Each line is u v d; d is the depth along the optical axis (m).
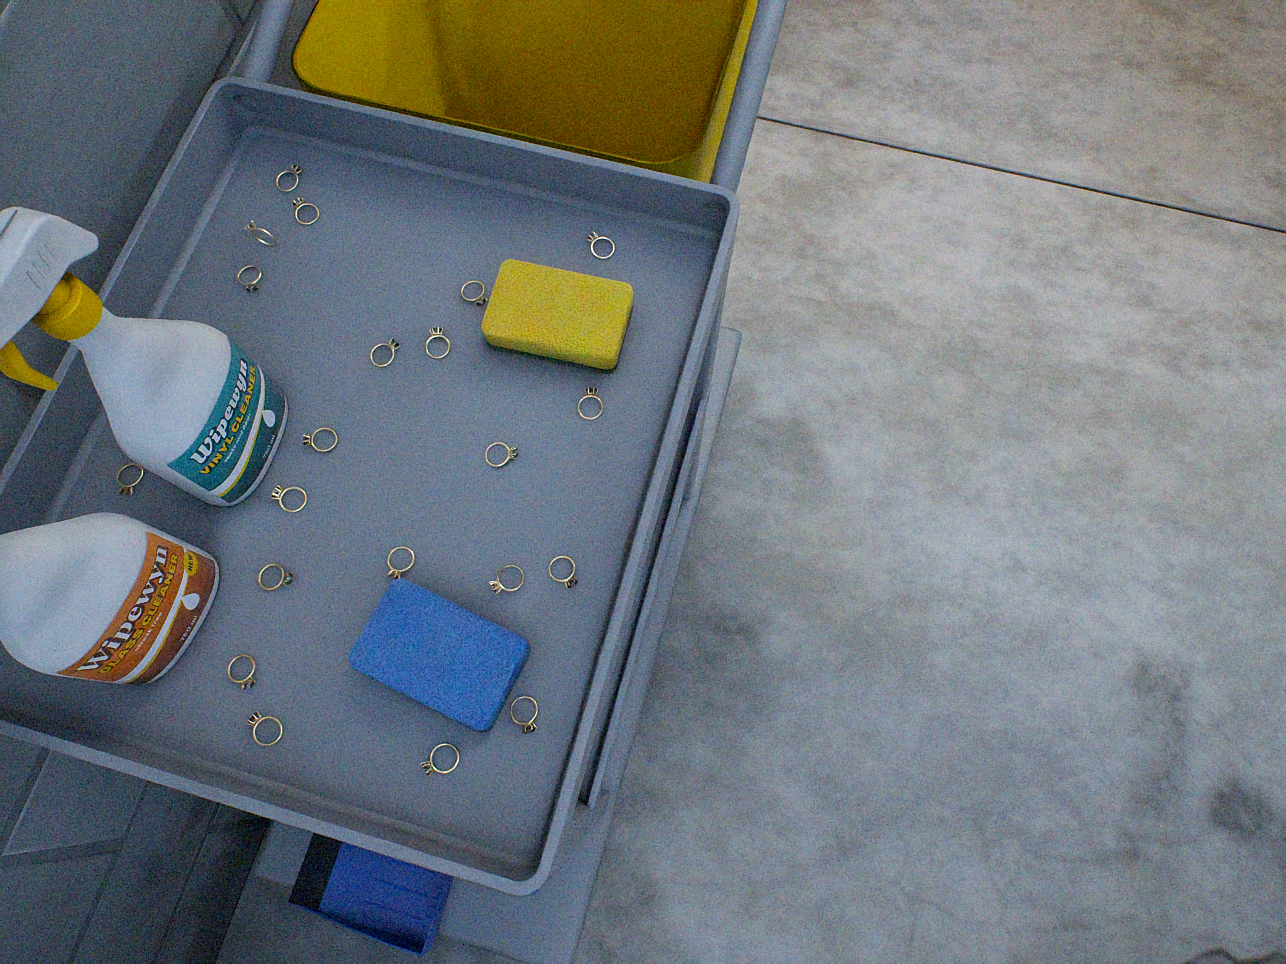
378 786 0.585
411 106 0.961
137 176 0.749
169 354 0.523
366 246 0.719
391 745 0.593
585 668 0.608
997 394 1.593
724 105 0.775
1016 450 1.558
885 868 1.343
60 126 0.660
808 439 1.570
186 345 0.539
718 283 0.645
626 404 0.671
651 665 1.291
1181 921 1.315
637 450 0.659
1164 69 1.823
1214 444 1.557
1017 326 1.637
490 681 0.577
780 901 1.330
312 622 0.621
